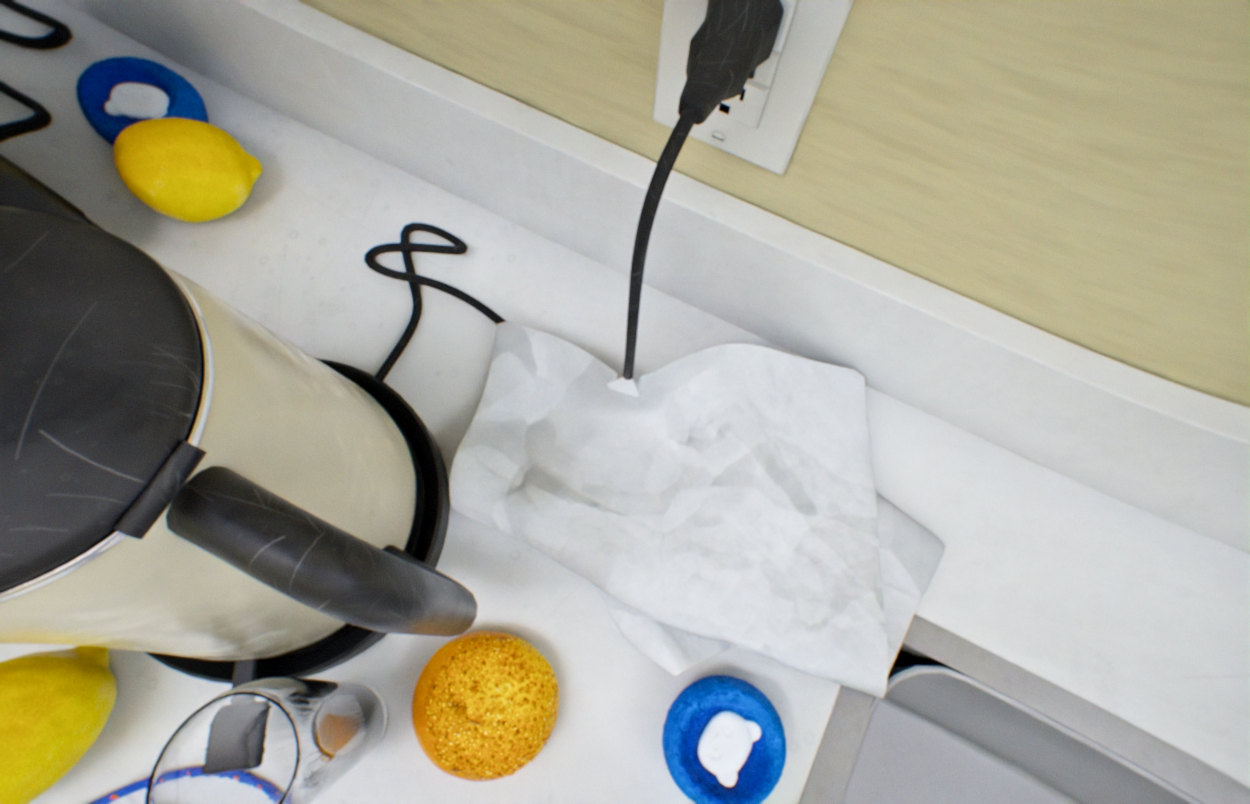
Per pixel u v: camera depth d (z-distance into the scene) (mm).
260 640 315
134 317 209
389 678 385
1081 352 349
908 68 263
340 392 320
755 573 375
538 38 339
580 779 372
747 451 388
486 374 442
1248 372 325
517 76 371
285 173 483
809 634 373
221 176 432
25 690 335
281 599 291
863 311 377
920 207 320
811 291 383
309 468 271
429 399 435
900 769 549
